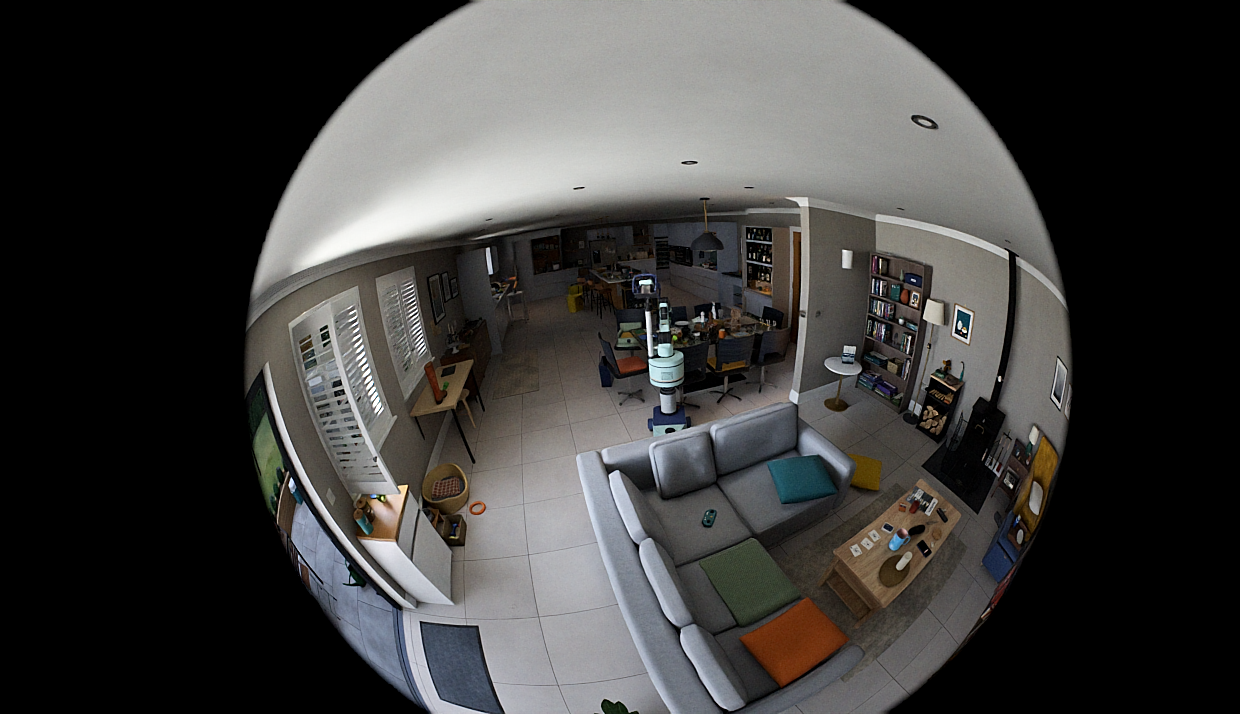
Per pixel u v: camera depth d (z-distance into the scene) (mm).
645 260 11822
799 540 2108
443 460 3150
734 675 722
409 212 1171
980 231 1296
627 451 2176
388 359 2355
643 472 2210
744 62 347
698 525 1904
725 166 1520
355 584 1087
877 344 3874
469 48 160
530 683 1042
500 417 4025
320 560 991
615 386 4675
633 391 4511
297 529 1005
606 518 1638
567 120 655
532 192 1843
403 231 1673
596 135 847
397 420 2357
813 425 3467
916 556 1228
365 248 1536
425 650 951
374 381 2017
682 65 384
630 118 712
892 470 2556
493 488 2804
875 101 343
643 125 789
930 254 2635
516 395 4575
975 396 2300
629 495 1704
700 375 3772
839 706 580
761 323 4448
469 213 2043
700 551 1717
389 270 2403
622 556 1403
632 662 1318
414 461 2520
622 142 975
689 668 821
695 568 1592
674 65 385
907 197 1389
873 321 3655
